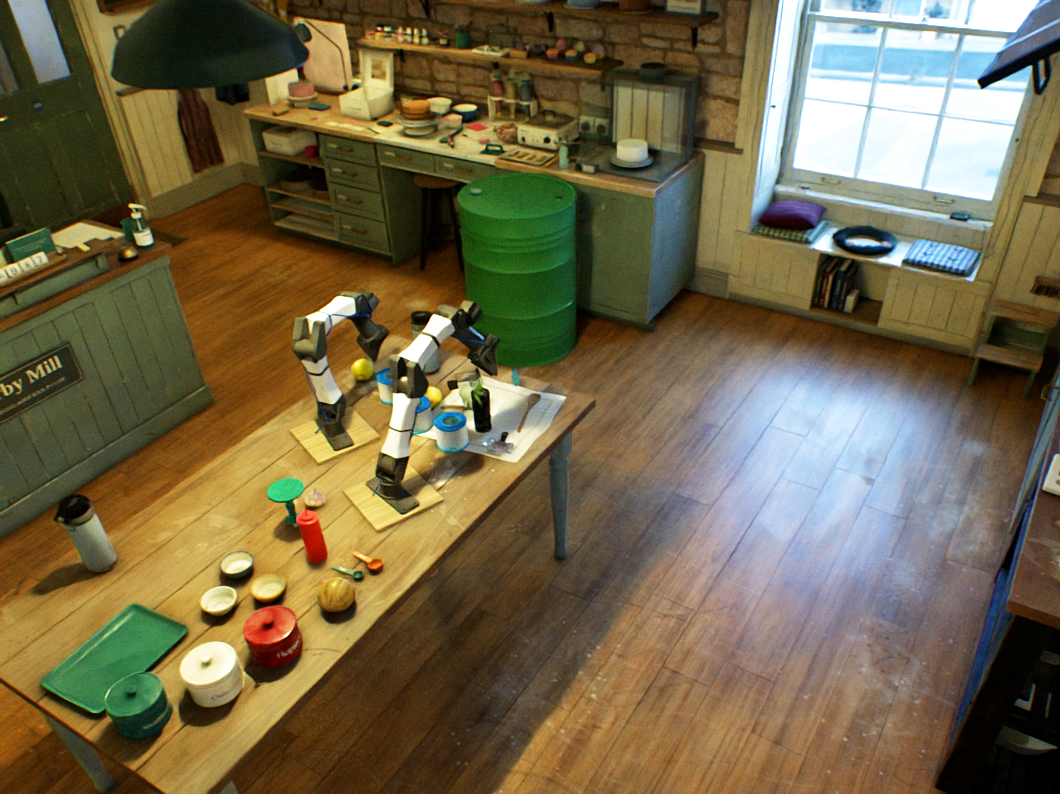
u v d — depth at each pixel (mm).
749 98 4525
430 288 5459
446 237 6055
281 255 5894
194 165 6497
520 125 4900
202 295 5464
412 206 5659
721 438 4165
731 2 4385
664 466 4009
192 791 1939
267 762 2851
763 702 2987
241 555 2481
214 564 2500
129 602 2392
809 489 3857
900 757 2810
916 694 2997
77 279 3677
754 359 4711
